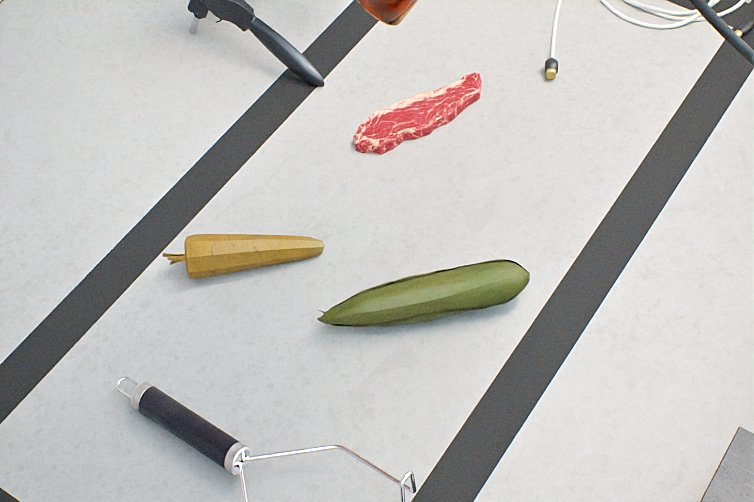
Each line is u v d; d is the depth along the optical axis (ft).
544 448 3.273
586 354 3.447
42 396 3.433
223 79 4.171
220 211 3.817
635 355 3.439
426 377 3.422
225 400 3.402
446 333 3.508
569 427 3.309
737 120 3.965
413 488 3.081
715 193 3.784
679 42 4.195
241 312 3.581
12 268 3.712
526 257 3.662
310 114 4.055
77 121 4.077
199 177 3.905
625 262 3.636
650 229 3.708
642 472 3.220
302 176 3.891
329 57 4.215
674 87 4.066
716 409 3.325
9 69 4.241
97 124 4.065
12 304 3.630
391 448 3.291
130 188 3.889
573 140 3.940
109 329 3.562
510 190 3.823
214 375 3.453
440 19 4.311
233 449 3.194
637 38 4.214
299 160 3.933
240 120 4.050
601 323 3.509
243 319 3.565
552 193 3.809
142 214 3.822
